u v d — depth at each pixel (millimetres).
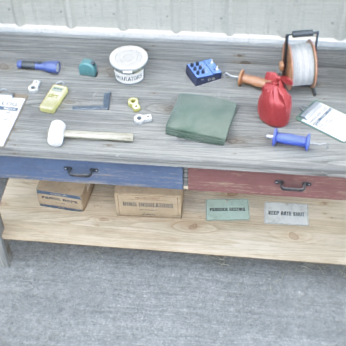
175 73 3387
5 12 3445
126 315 3571
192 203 3718
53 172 3227
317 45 3340
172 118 3130
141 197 3571
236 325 3513
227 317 3544
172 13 3324
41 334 3519
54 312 3597
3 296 3668
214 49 3376
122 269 3748
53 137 3060
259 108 3123
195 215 3667
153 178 3178
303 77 3157
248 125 3148
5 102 3291
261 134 3110
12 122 3205
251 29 3349
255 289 3642
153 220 3656
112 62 3287
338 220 3614
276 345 3436
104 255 3810
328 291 3619
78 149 3091
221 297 3618
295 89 3286
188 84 3334
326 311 3546
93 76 3382
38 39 3456
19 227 3657
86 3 3353
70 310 3601
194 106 3178
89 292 3665
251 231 3589
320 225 3598
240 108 3219
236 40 3373
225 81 3338
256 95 3270
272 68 3386
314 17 3266
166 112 3219
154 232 3607
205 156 3038
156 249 3560
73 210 3708
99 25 3433
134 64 3273
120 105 3259
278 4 3242
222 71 3384
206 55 3405
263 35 3359
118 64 3277
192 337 3480
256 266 3731
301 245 3524
